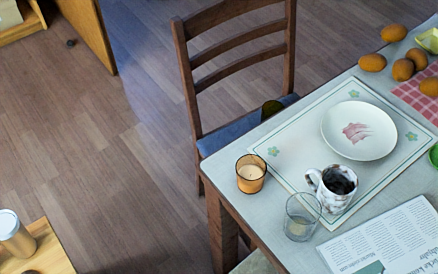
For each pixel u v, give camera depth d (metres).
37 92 2.243
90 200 1.855
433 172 1.039
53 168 1.958
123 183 1.902
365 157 1.049
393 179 1.027
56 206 1.842
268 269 1.188
